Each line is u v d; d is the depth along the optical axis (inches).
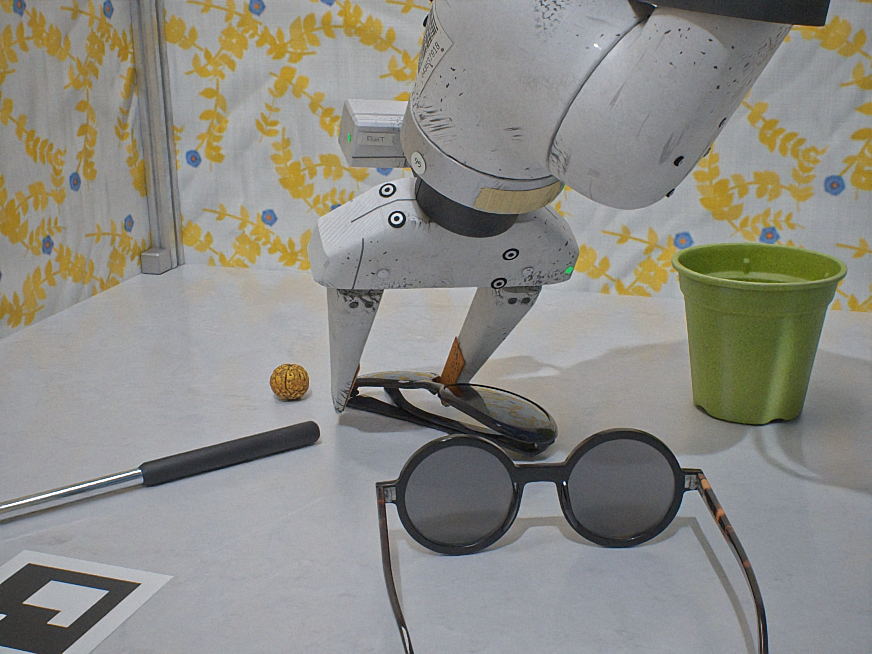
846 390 27.20
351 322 22.40
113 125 36.02
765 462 23.42
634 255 34.59
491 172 18.69
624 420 25.63
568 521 19.95
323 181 36.93
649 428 25.18
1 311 31.62
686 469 19.85
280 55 36.11
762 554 19.85
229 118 37.27
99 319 33.37
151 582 19.21
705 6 15.50
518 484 19.70
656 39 16.05
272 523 21.18
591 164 17.14
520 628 17.77
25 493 22.51
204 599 18.69
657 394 27.11
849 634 17.49
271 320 33.06
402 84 35.20
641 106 16.38
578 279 35.33
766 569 19.37
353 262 20.88
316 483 22.77
